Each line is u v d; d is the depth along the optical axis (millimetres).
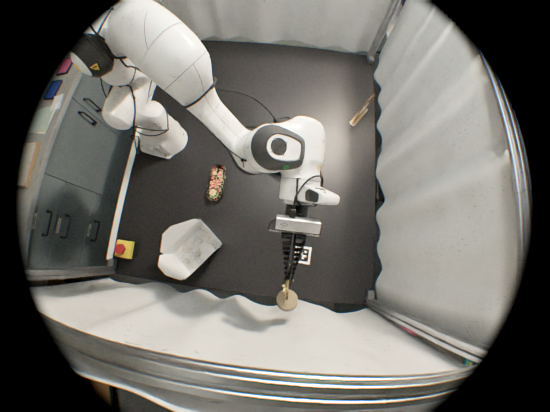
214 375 230
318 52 1100
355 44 1054
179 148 971
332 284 880
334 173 970
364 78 1071
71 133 1116
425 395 227
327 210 938
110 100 603
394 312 640
